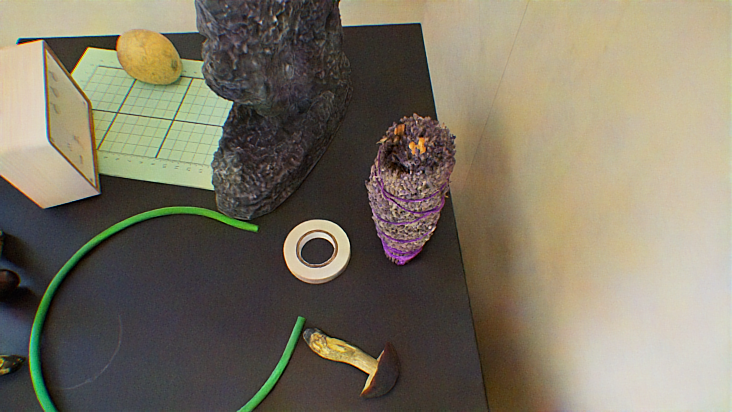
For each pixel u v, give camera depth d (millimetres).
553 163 337
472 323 314
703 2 192
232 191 330
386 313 317
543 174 355
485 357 544
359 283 328
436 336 309
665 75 216
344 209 357
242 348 306
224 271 333
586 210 293
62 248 342
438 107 742
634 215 244
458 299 322
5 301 323
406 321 314
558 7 317
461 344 307
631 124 243
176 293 325
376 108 406
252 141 356
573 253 313
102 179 371
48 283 329
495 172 470
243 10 241
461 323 313
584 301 302
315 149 368
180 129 392
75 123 359
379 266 334
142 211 357
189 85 417
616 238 262
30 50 337
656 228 227
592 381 298
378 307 319
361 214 355
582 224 299
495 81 456
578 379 317
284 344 307
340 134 392
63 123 337
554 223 340
